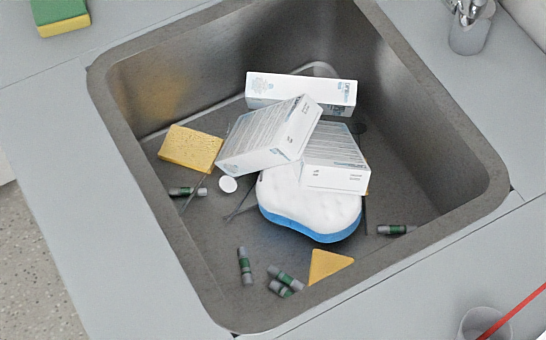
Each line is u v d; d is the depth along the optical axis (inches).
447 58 40.94
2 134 39.00
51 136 38.92
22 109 39.69
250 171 44.51
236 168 44.91
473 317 32.77
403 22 42.09
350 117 47.93
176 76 44.36
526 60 40.82
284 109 42.97
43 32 41.33
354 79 47.36
